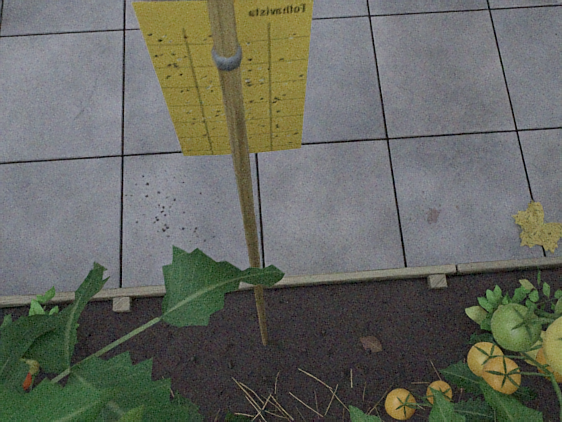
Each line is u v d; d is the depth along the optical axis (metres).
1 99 1.822
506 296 1.450
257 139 0.503
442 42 1.907
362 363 1.424
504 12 1.947
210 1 0.289
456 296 1.477
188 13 0.346
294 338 1.442
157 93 1.834
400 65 1.877
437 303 1.473
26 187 1.728
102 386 0.392
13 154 1.762
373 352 1.431
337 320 1.459
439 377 1.411
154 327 1.447
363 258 1.670
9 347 0.446
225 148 0.514
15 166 1.750
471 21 1.935
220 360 1.421
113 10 1.932
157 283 1.641
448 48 1.900
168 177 1.744
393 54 1.890
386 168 1.761
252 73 0.410
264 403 1.392
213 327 1.447
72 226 1.691
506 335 0.463
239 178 0.490
